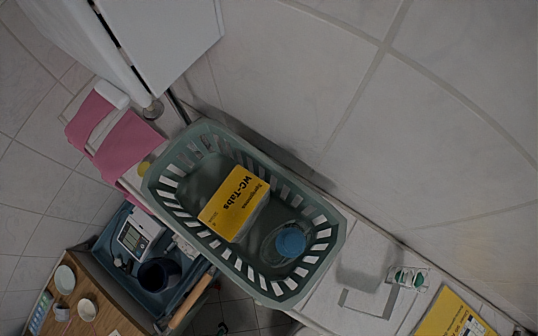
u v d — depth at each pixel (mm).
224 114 338
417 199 208
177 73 159
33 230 456
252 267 303
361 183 257
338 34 120
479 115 99
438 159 148
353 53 125
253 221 312
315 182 345
